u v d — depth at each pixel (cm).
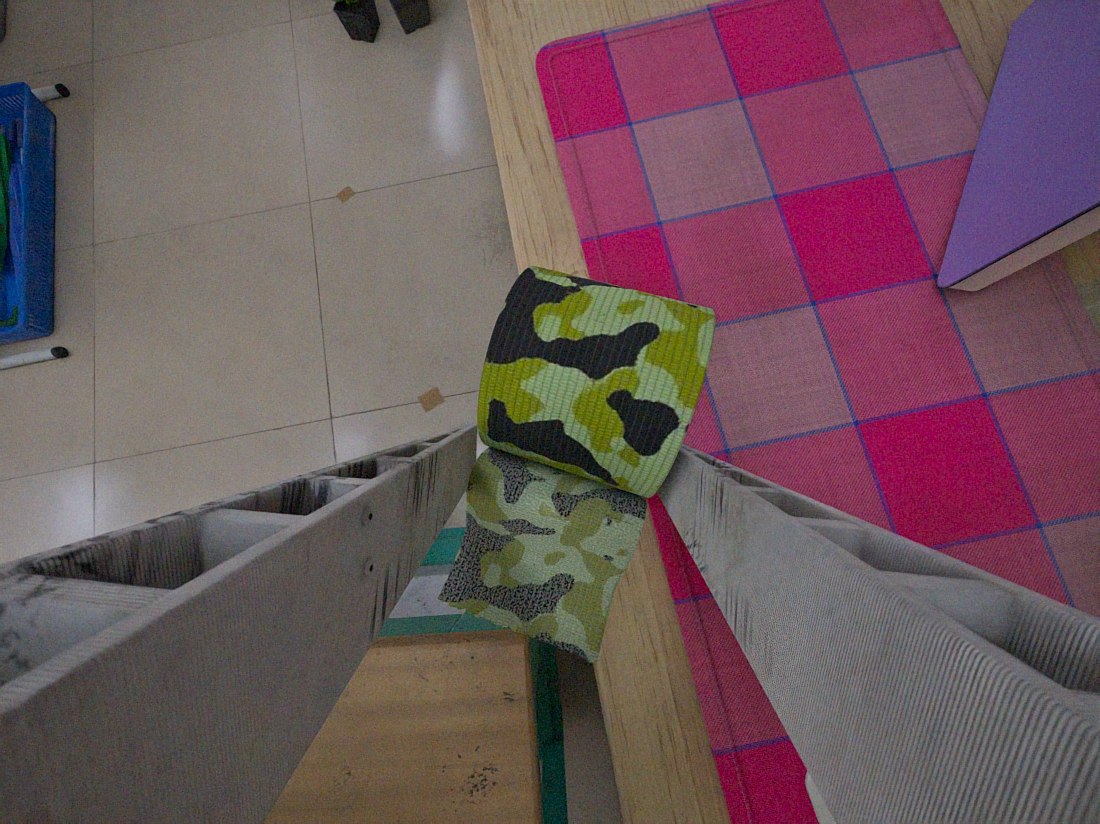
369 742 16.0
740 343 19.7
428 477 8.2
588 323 9.5
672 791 17.1
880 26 22.1
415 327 101.3
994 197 17.8
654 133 21.7
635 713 17.6
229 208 109.3
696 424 19.2
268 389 100.6
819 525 5.6
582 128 22.0
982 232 17.6
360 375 100.0
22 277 99.9
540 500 11.3
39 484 99.6
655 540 18.7
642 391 9.1
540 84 22.6
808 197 20.7
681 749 17.3
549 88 22.5
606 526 10.9
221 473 97.8
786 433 18.9
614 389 9.2
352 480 6.2
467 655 16.4
